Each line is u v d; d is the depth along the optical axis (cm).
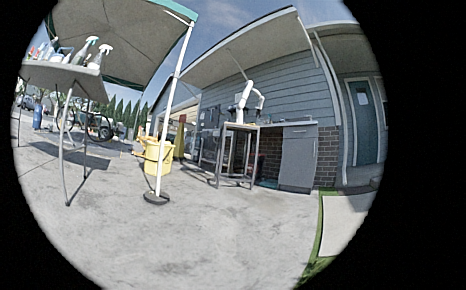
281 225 44.3
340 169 98.5
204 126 354.5
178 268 19.5
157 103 933.2
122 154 225.7
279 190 112.9
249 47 189.9
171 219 55.5
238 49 203.2
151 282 9.0
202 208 75.8
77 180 52.9
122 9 91.7
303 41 119.5
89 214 29.9
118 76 294.6
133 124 1005.2
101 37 164.0
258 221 55.2
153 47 190.1
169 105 89.6
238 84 279.4
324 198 55.8
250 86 158.3
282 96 181.6
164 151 147.8
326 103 109.7
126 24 146.4
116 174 104.1
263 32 142.9
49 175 28.5
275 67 197.7
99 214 34.9
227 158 215.6
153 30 150.7
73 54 146.9
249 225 52.0
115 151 234.9
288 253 18.5
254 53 202.5
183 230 46.6
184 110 652.4
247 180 125.3
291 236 30.2
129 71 286.7
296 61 156.6
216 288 9.4
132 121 996.0
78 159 94.0
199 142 333.6
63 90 48.7
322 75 113.1
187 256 27.4
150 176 132.5
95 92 57.4
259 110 175.4
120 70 274.1
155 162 138.6
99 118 375.2
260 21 125.8
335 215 22.7
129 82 326.2
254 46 183.3
